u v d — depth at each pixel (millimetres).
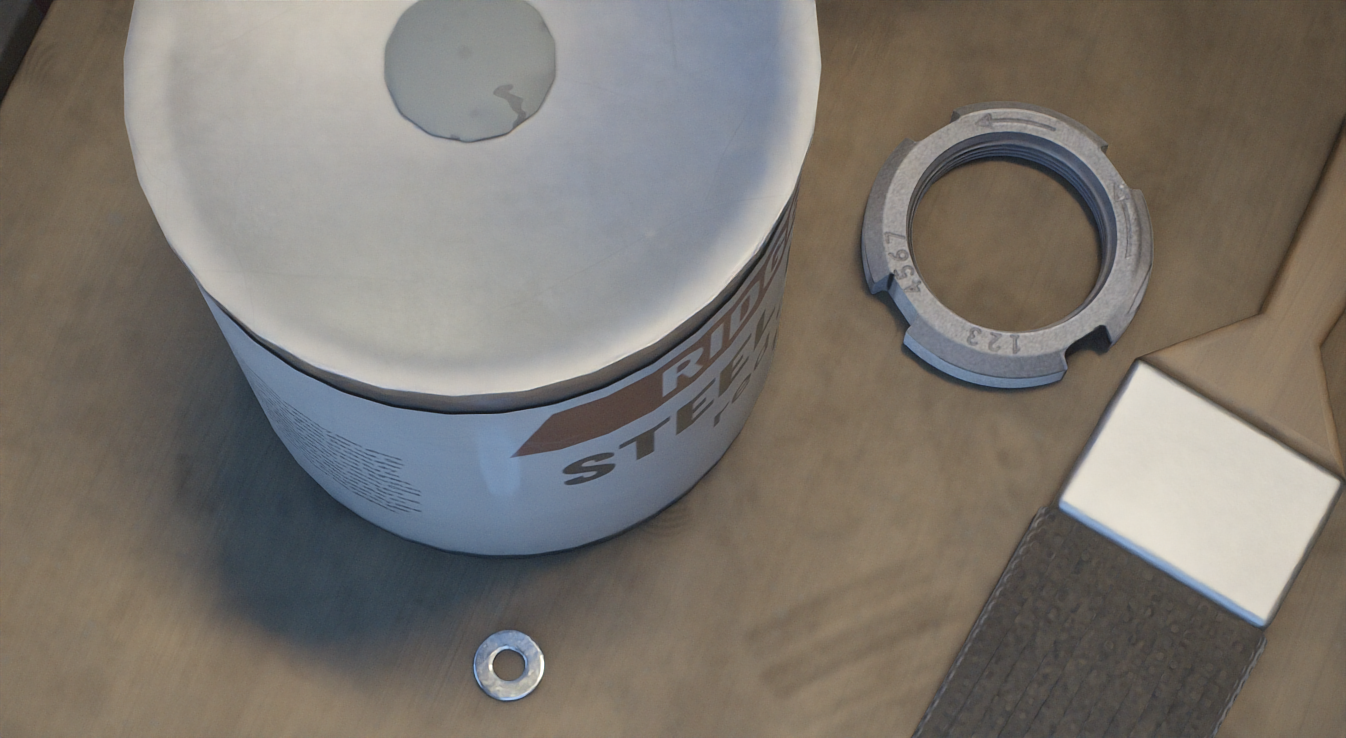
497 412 443
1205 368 547
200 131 435
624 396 453
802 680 551
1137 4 572
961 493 557
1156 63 570
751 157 432
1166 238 564
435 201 433
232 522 557
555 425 454
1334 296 549
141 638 554
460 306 431
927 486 557
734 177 433
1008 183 566
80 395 561
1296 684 550
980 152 563
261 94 436
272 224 433
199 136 435
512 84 435
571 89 436
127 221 567
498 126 434
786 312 562
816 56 434
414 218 433
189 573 556
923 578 554
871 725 550
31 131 570
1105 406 559
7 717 552
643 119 435
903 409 559
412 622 554
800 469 558
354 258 432
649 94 435
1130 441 545
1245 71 570
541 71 436
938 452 558
